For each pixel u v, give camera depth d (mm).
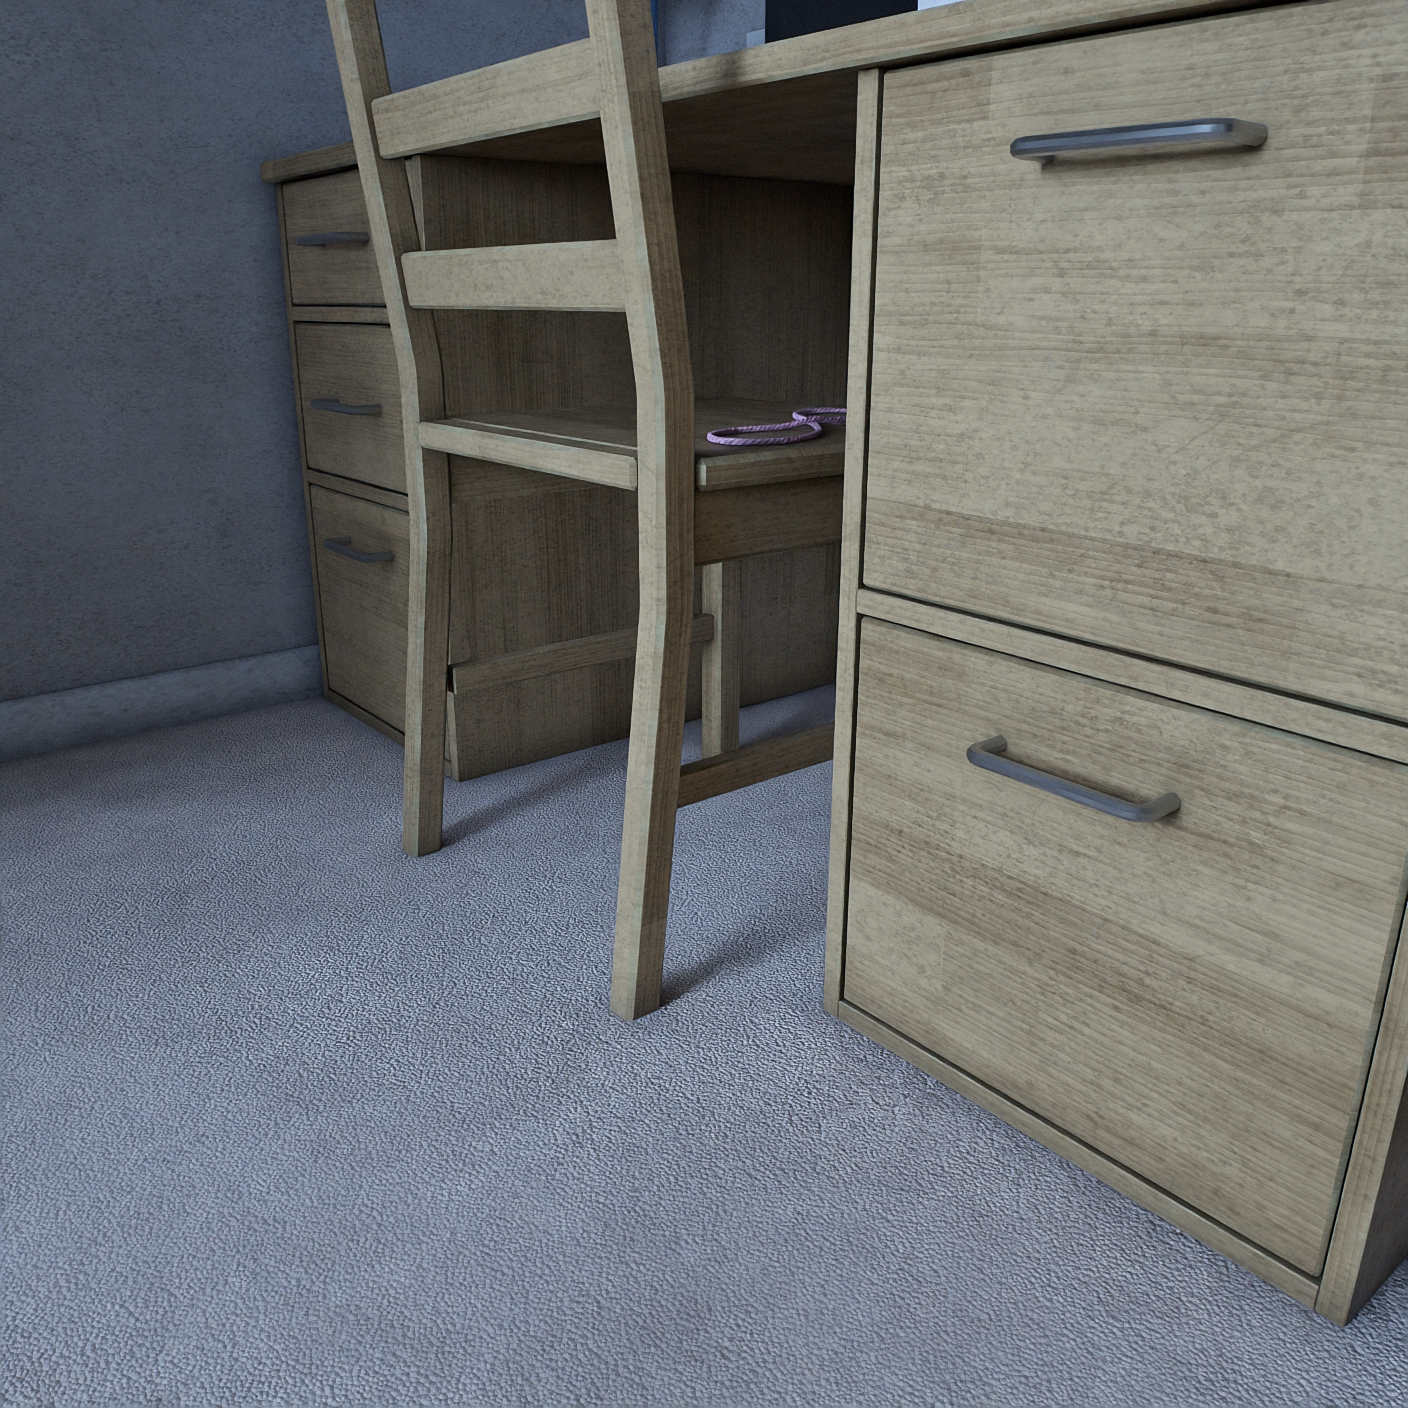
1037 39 690
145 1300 716
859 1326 703
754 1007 1024
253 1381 663
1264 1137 715
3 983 1050
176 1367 671
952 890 877
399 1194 807
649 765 949
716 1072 938
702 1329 701
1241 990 708
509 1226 780
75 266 1478
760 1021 1004
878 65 776
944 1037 913
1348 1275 687
